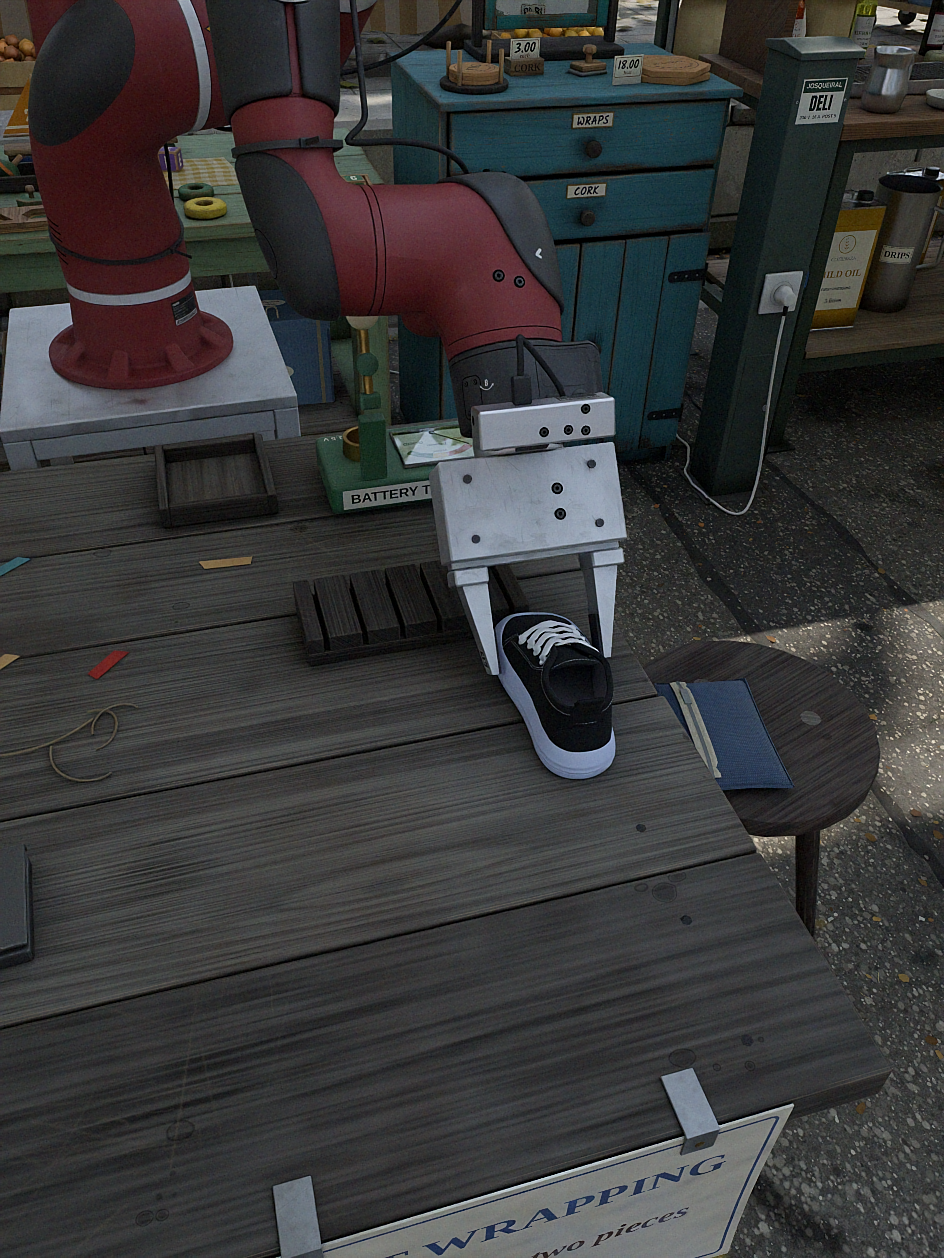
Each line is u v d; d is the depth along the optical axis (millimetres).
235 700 715
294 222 639
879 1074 518
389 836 626
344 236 646
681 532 2287
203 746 681
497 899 593
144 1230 454
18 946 544
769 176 1953
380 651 751
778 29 2292
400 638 751
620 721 707
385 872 606
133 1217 458
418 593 770
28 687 721
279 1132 488
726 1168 536
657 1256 596
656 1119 497
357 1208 463
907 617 2070
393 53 2148
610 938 574
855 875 1577
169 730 692
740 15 2428
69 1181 469
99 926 574
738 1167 540
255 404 1108
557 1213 508
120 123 940
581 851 621
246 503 879
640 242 2121
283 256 653
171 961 558
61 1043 520
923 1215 1203
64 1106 496
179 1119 492
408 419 2618
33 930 567
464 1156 481
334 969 555
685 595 2111
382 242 653
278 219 642
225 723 698
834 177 2160
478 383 691
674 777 668
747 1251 1169
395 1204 465
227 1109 496
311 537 869
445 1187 471
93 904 585
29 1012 533
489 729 699
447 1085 507
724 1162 529
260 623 781
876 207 2348
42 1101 497
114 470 945
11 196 1965
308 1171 475
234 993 543
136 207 1032
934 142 2179
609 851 621
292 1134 488
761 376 2213
